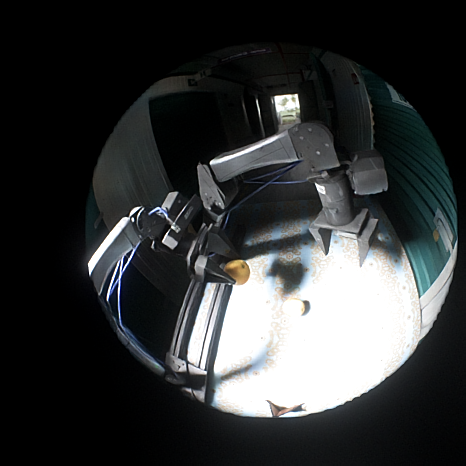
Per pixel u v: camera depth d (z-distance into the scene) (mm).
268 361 365
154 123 1027
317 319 448
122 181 748
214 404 192
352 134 1382
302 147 212
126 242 189
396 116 455
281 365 349
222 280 339
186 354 379
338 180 237
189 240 308
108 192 607
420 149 376
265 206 960
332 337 388
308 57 1558
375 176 203
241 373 335
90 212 389
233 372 337
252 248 731
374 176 204
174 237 230
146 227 232
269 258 673
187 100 1443
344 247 639
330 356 340
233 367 353
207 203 356
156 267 1156
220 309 511
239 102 2966
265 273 621
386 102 469
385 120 609
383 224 682
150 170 1065
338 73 938
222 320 493
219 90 1989
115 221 718
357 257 588
